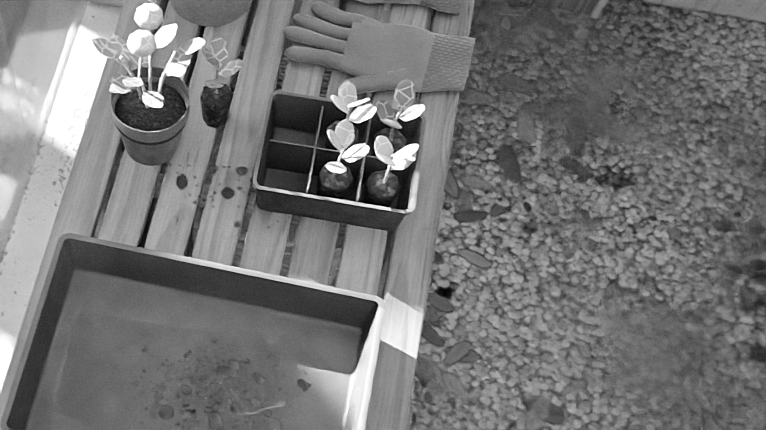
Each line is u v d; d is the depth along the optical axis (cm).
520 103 214.8
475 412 189.4
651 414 188.7
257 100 121.9
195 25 126.2
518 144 211.1
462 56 121.6
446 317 196.8
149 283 112.6
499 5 224.5
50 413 107.4
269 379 108.4
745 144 210.1
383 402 107.4
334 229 115.2
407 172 113.3
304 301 108.7
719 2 217.9
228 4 121.9
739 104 213.8
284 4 127.2
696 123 212.2
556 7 223.5
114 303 112.1
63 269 110.4
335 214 113.3
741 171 207.7
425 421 189.0
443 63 121.4
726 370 191.7
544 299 197.8
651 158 209.2
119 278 113.1
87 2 150.7
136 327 111.0
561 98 215.1
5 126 216.4
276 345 109.9
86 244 109.4
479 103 215.0
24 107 218.1
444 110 120.9
